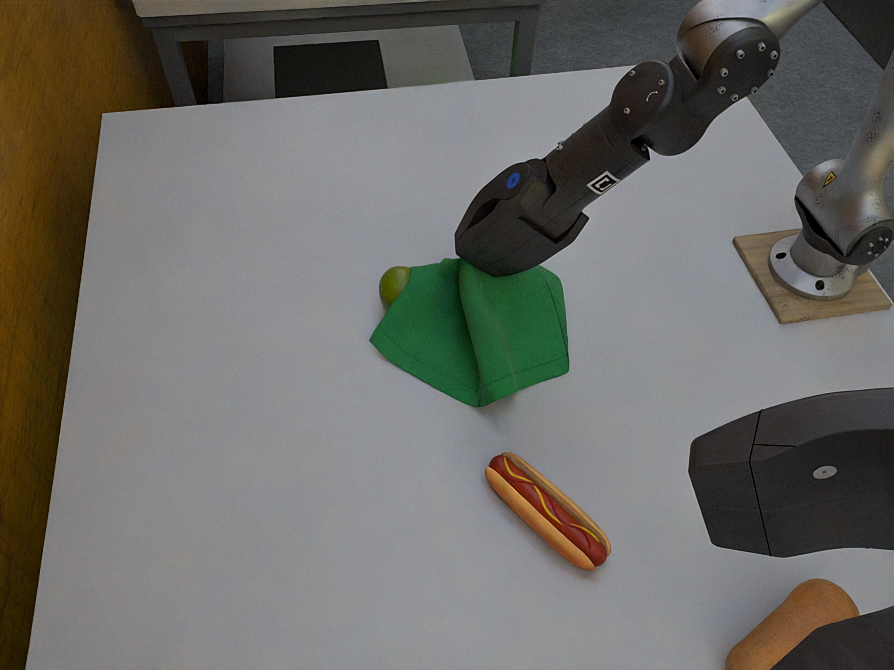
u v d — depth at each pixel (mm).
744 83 655
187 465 805
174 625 705
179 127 1147
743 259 1005
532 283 900
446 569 743
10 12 1031
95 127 1338
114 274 965
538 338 898
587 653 699
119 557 743
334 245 1006
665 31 3019
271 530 763
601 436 839
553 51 2916
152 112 1167
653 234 1034
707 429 848
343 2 1652
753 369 900
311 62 2200
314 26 1701
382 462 812
